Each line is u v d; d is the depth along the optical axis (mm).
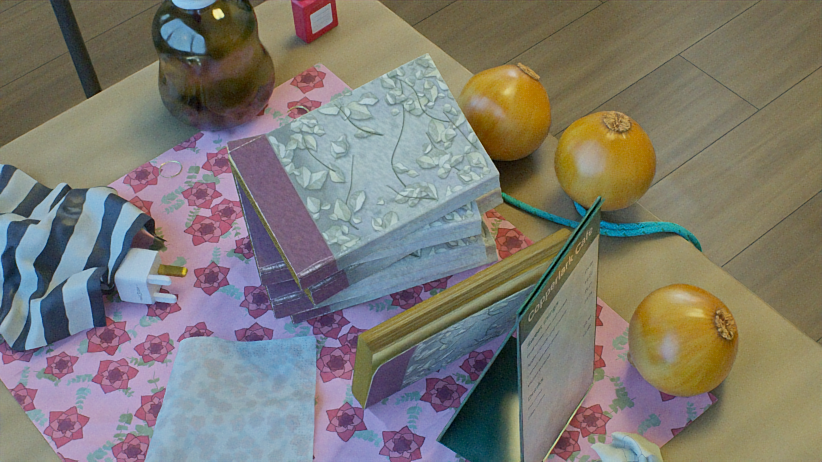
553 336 873
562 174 1066
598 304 1051
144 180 1157
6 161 1182
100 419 1003
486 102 1100
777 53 2305
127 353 1041
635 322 966
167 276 1088
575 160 1052
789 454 959
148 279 1049
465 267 1072
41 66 2368
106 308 1070
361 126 1008
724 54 2309
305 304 1030
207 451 972
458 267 1054
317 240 980
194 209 1134
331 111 1008
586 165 1047
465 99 1115
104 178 1163
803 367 1006
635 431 976
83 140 1194
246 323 1055
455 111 1022
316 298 1012
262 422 985
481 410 981
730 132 2189
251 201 998
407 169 1004
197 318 1060
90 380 1026
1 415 1010
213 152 1176
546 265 949
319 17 1253
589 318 930
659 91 2257
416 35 1264
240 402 997
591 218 843
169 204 1138
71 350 1045
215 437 975
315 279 982
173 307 1068
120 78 2338
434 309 922
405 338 911
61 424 1001
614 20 2377
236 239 1111
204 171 1162
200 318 1060
